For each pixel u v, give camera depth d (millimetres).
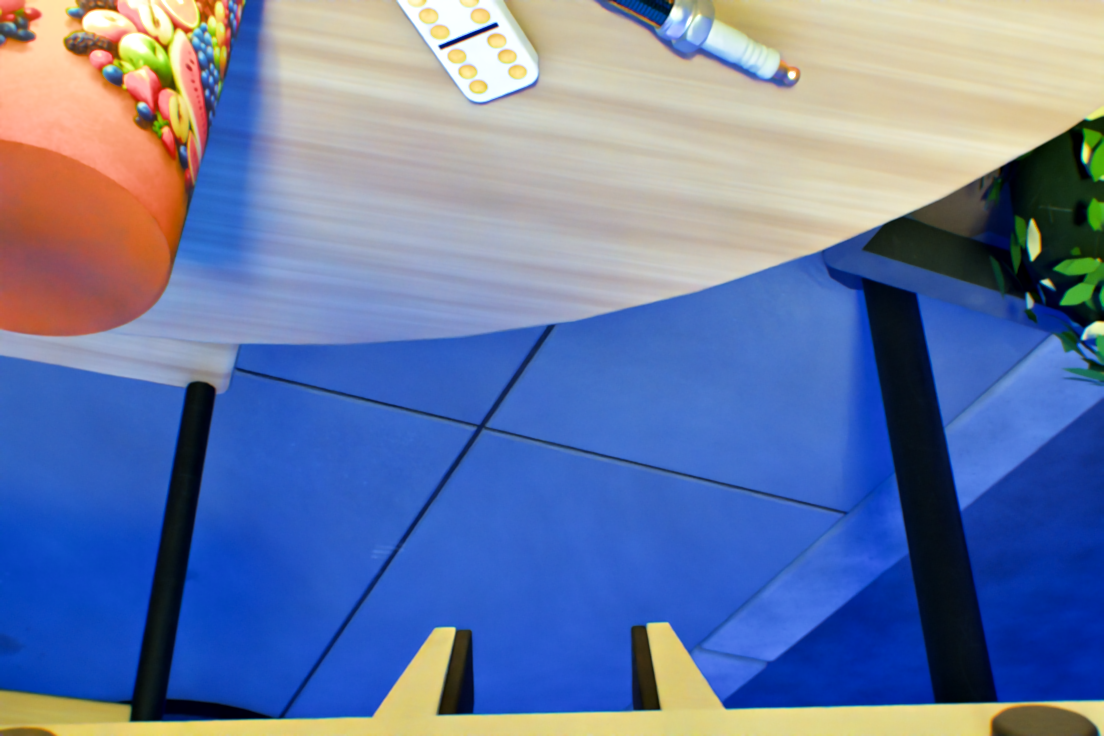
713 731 89
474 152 472
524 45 429
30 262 324
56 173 301
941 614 1332
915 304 1550
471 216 496
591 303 535
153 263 324
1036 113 461
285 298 530
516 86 439
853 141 470
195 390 1035
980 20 431
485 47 427
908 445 1442
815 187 487
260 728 91
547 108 457
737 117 461
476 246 509
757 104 457
